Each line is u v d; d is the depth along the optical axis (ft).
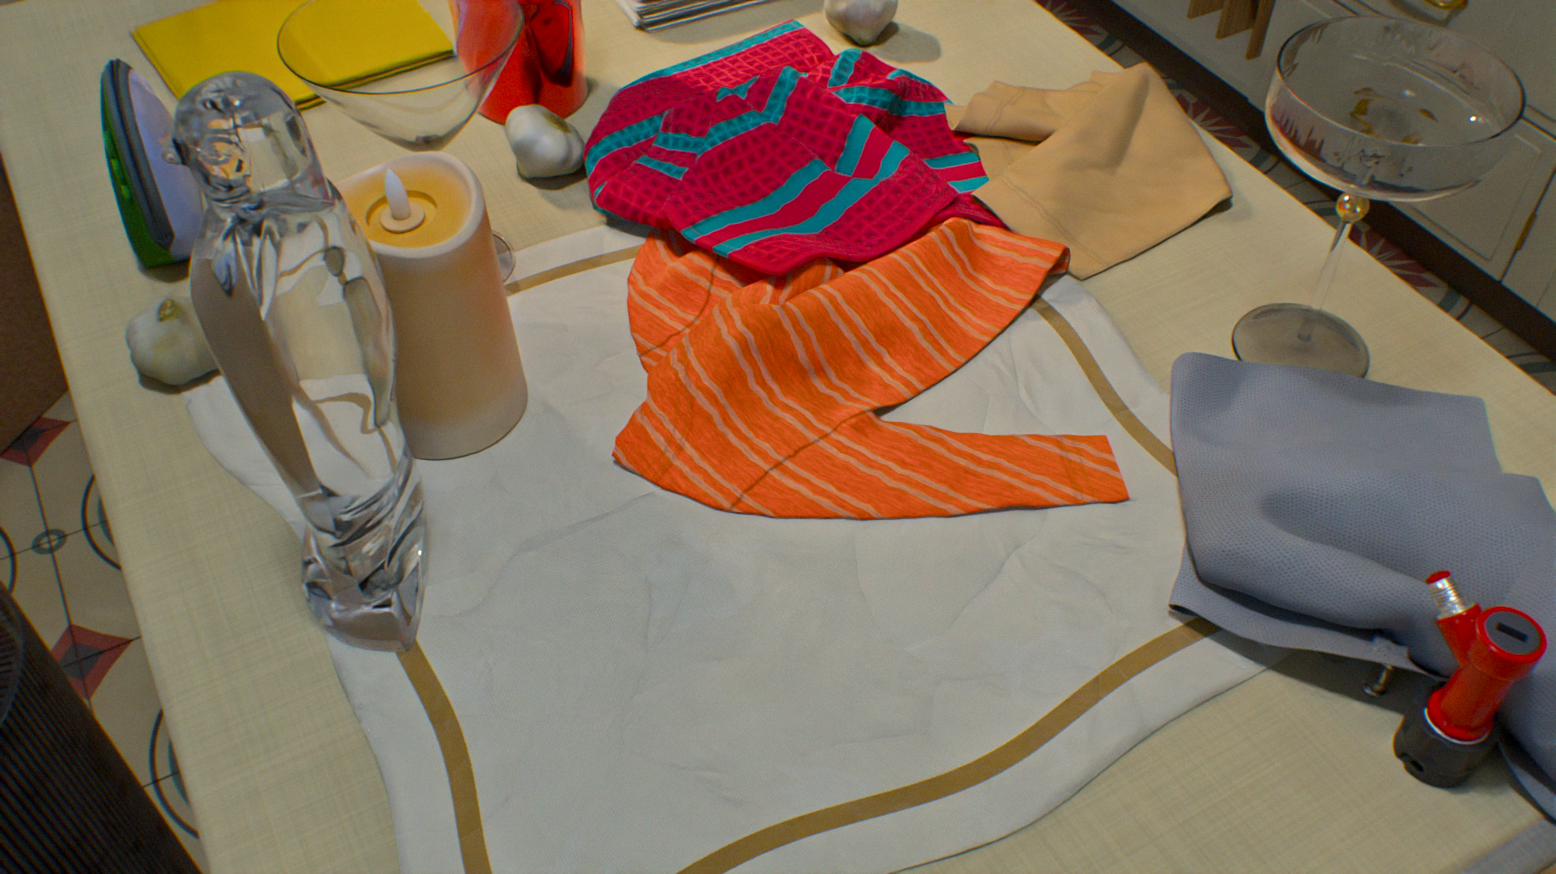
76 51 3.010
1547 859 1.752
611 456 2.198
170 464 2.186
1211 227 2.601
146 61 2.984
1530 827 1.775
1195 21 7.569
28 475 5.813
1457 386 2.312
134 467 2.181
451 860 1.728
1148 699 1.891
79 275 2.499
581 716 1.872
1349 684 1.911
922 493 2.133
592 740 1.847
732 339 2.231
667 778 1.808
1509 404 2.283
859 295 2.333
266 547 2.072
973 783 1.803
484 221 1.994
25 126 2.817
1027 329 2.403
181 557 2.059
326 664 1.930
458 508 2.123
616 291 2.470
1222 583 1.961
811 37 2.959
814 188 2.520
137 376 2.321
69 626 5.288
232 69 2.920
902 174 2.578
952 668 1.926
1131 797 1.793
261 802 1.785
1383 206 6.847
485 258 2.014
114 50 3.013
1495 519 1.938
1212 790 1.800
